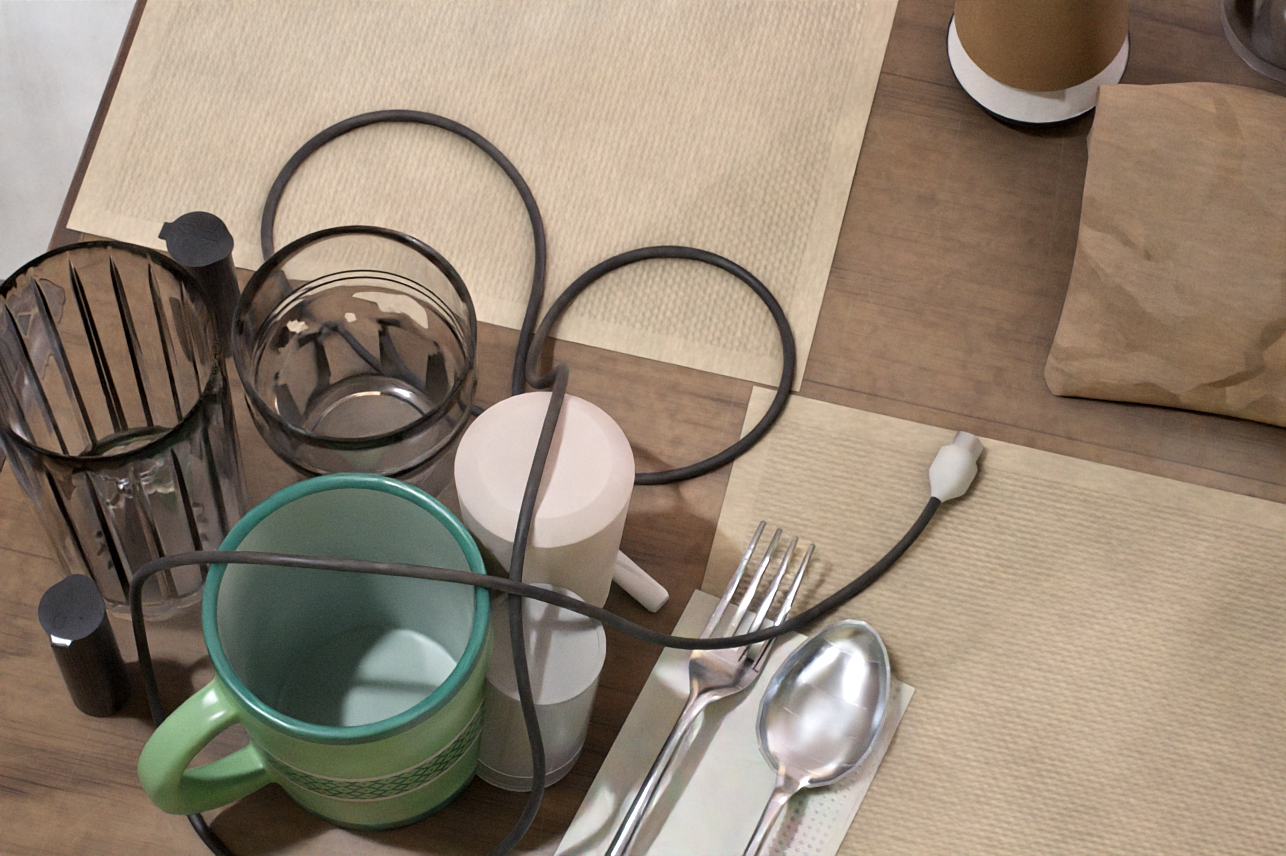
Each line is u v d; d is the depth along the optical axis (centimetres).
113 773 119.6
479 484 112.1
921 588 122.5
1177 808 119.2
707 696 119.0
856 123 130.2
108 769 119.7
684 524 123.5
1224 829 118.9
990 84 127.9
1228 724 120.5
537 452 111.7
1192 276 121.2
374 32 131.7
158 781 111.8
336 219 128.4
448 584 115.6
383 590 118.8
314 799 115.8
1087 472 124.4
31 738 120.1
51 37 225.5
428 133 129.9
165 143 129.7
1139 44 131.7
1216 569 122.9
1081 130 130.2
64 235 128.1
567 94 130.7
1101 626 122.0
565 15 132.1
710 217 128.5
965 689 121.0
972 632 121.9
